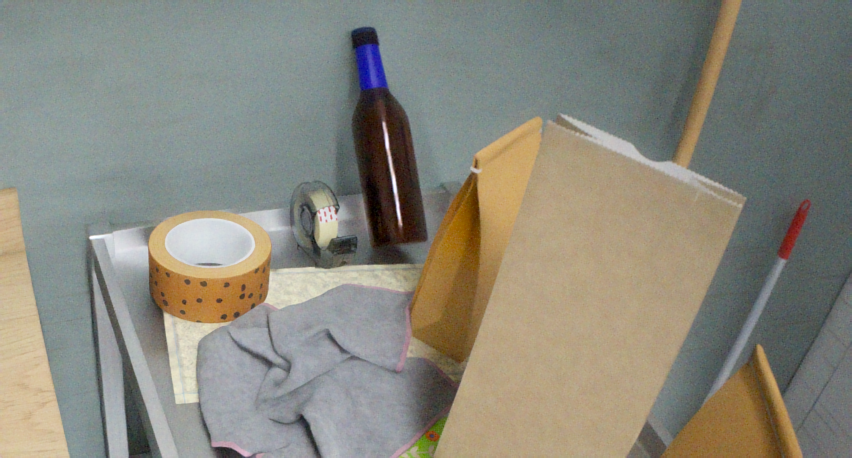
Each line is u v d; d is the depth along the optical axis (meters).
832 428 1.471
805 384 1.528
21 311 0.806
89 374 1.050
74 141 0.816
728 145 1.038
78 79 0.768
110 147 0.832
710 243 0.405
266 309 0.756
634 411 0.478
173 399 0.699
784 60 0.942
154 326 0.761
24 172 0.825
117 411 0.988
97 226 0.819
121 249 0.838
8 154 0.805
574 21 0.843
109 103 0.796
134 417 1.126
